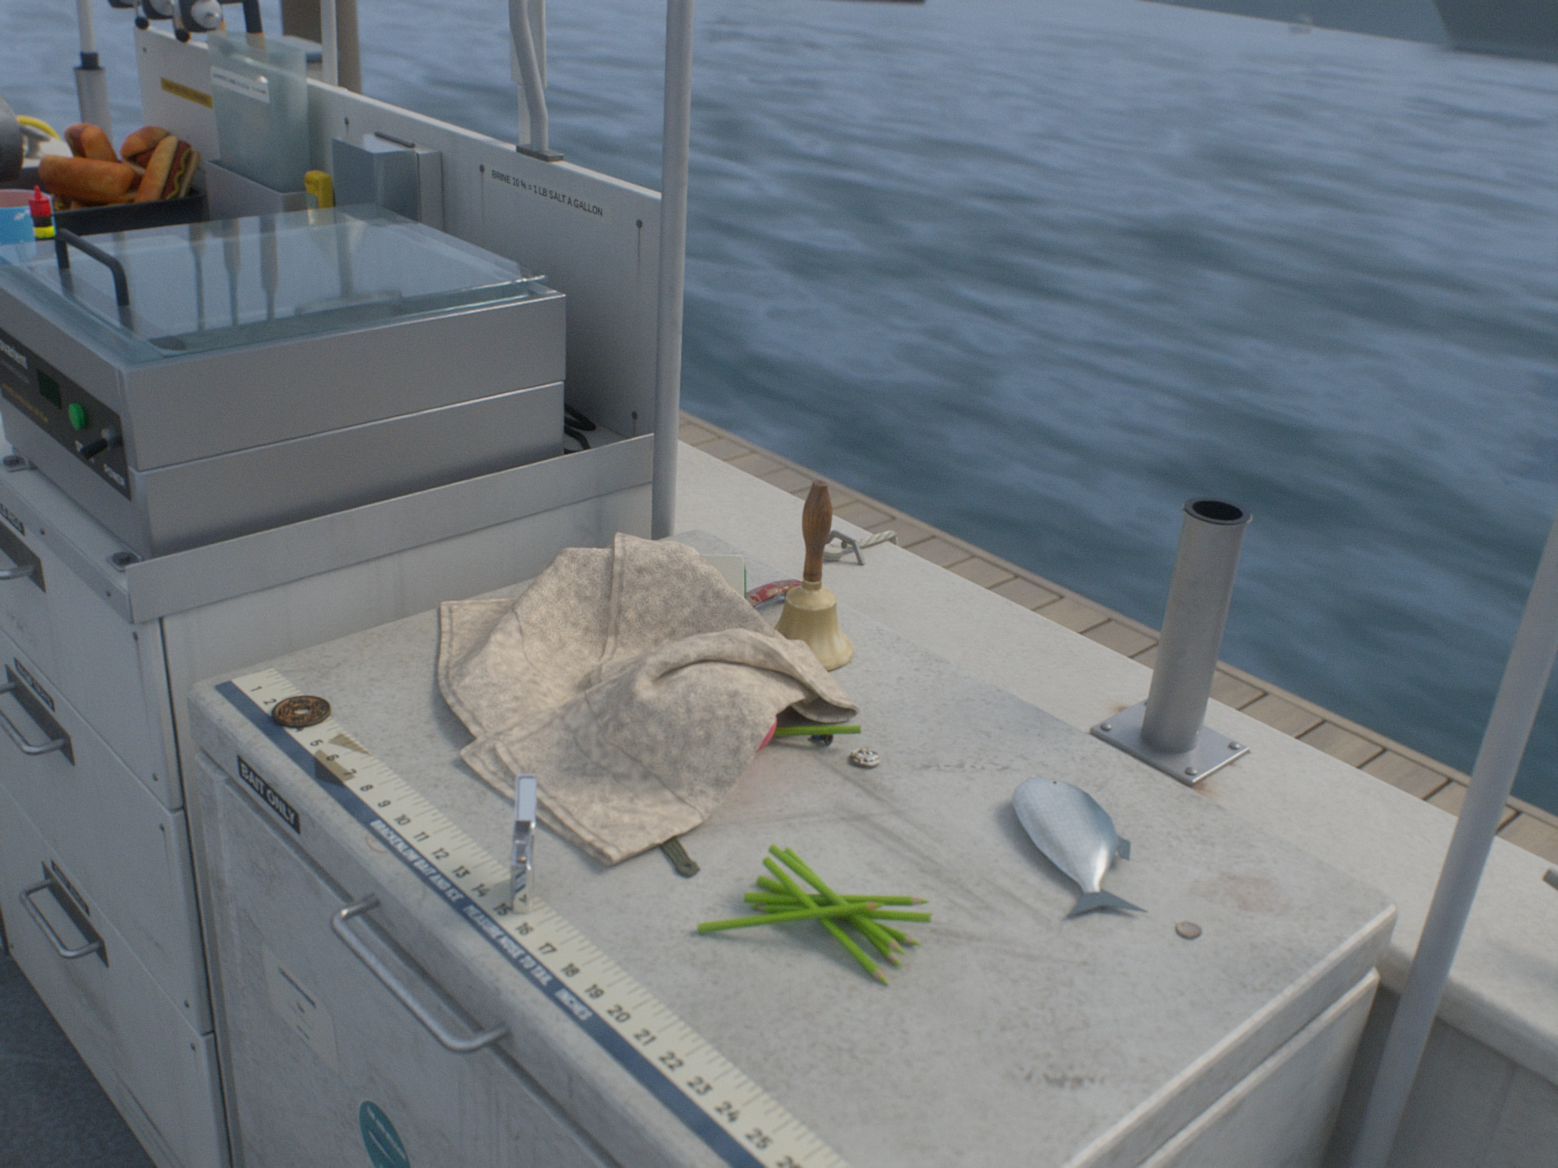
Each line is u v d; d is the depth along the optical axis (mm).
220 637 1328
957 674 1344
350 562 1386
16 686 1643
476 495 1454
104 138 2181
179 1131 1635
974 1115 885
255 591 1335
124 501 1278
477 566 1491
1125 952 1023
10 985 2118
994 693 1319
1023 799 1144
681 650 1160
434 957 1015
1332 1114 1165
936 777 1197
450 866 1058
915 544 3981
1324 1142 1179
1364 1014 1123
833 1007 958
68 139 2176
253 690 1246
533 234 1659
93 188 2143
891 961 996
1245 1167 1066
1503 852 1259
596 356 1633
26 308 1335
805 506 1301
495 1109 1006
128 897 1539
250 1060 1383
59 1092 1953
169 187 2147
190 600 1292
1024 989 984
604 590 1335
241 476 1301
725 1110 875
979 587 1638
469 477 1463
